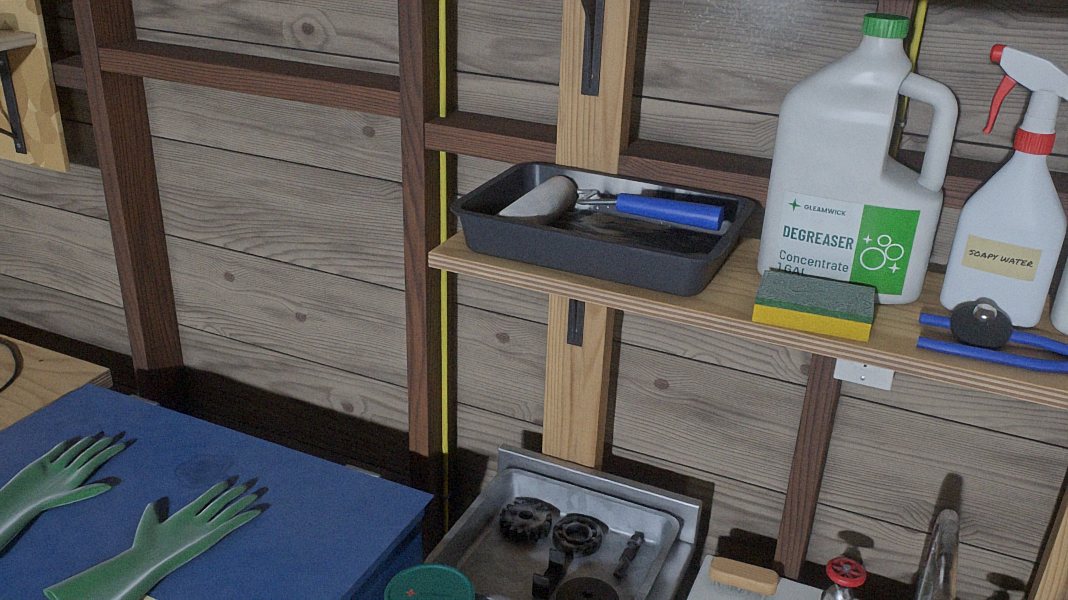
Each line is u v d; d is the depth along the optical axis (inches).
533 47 51.30
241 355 70.44
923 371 35.90
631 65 46.77
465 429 64.05
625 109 47.36
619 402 57.98
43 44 61.13
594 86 46.83
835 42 44.84
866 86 37.21
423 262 55.64
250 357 70.12
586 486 55.97
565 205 46.77
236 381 71.80
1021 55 35.44
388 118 56.94
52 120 63.38
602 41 45.95
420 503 54.15
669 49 48.27
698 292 39.89
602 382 53.98
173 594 46.89
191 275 69.35
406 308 57.53
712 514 58.34
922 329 38.10
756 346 52.70
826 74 38.02
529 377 60.09
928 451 50.87
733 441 55.69
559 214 46.50
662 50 48.44
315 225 62.57
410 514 53.23
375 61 55.78
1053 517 49.39
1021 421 48.14
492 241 42.53
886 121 36.91
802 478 50.71
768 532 57.14
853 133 37.49
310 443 71.04
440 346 59.79
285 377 69.39
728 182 46.13
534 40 51.12
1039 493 49.21
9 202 74.82
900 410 50.64
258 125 61.30
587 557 52.94
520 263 42.62
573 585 49.58
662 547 51.13
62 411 61.27
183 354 73.14
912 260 39.01
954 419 49.58
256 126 61.40
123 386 77.85
